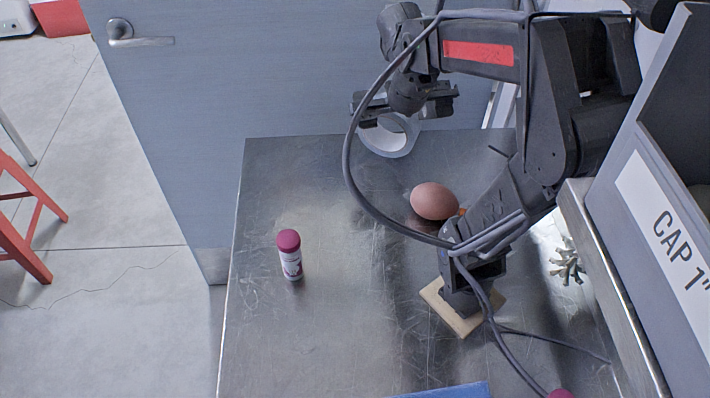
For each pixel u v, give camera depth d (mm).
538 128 320
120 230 1749
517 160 385
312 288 656
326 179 793
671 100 205
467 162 823
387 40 593
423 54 499
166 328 1491
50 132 2121
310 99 1011
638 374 204
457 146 850
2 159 1423
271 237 713
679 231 176
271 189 777
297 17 858
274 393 558
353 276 670
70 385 1351
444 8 864
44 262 1644
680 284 176
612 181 223
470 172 807
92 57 2545
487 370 579
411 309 636
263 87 976
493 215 447
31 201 1837
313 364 584
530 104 322
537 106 315
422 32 445
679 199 177
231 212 1293
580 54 324
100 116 2196
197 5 821
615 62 310
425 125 1095
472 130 880
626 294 220
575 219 263
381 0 844
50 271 1620
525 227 392
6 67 2502
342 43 909
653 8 376
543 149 321
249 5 831
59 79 2408
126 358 1419
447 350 597
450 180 794
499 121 990
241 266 678
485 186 786
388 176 799
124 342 1454
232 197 1243
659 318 194
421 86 575
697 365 169
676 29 169
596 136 302
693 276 168
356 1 842
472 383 562
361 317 628
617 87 338
